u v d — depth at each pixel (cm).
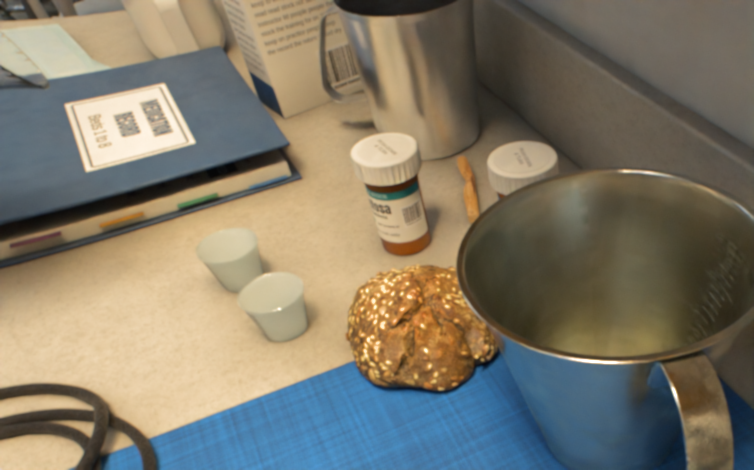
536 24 61.4
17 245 57.6
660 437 35.5
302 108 74.7
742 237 34.2
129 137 64.8
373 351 44.6
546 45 60.7
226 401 46.2
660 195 37.1
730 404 43.1
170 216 61.7
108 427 45.3
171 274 56.3
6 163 62.2
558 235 38.6
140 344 50.7
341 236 58.7
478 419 43.5
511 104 72.1
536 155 49.6
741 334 47.6
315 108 75.5
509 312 37.7
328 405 45.2
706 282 37.2
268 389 46.8
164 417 45.6
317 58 73.0
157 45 82.5
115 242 59.9
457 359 45.0
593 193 37.8
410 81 60.4
